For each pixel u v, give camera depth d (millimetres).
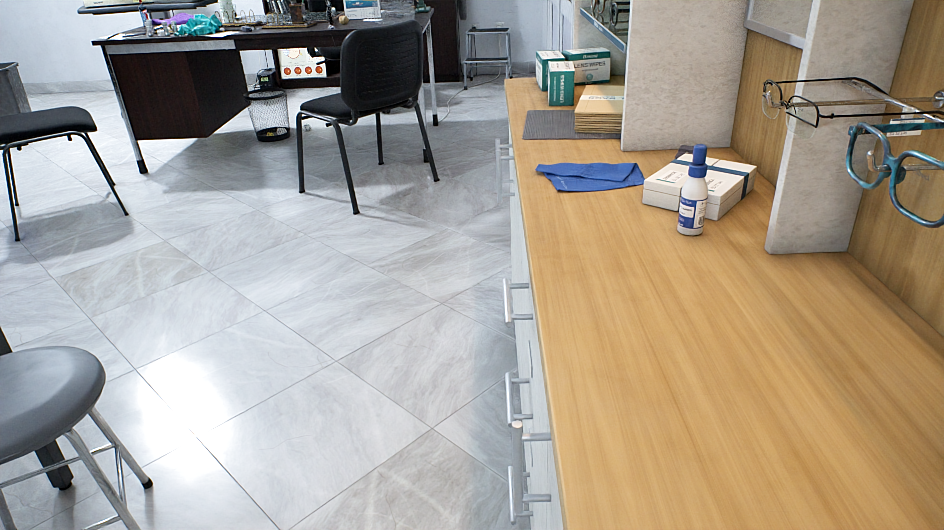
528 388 1200
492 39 5613
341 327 2158
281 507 1489
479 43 5631
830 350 631
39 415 1110
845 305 702
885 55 694
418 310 2232
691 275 775
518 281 1526
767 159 1036
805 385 586
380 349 2035
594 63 1681
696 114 1166
